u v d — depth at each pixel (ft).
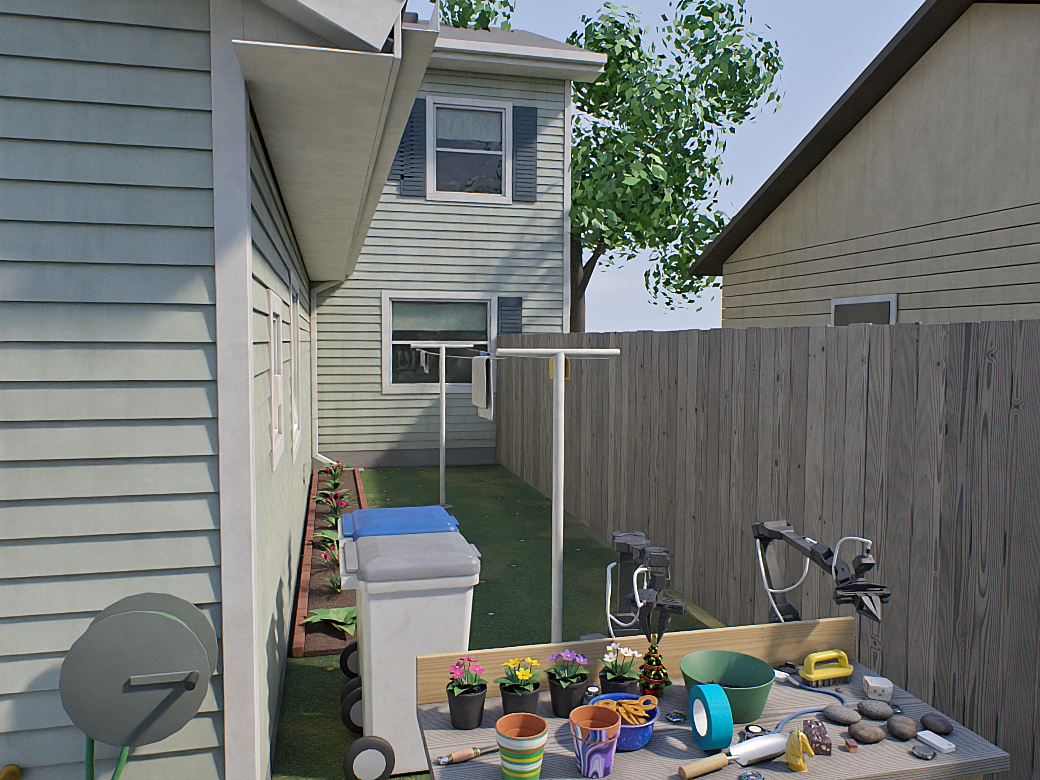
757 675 6.491
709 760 5.376
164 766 7.889
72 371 7.455
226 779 7.993
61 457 7.471
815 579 12.301
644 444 18.941
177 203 7.596
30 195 7.295
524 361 30.511
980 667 9.186
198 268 7.691
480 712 6.006
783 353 13.103
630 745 5.636
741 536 14.516
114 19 7.349
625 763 5.511
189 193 7.627
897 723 5.897
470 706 5.935
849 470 11.468
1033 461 8.465
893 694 6.612
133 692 6.985
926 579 10.005
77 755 7.673
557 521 13.030
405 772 10.129
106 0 7.341
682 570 16.962
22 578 7.490
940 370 9.740
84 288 7.440
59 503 7.523
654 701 5.915
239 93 7.620
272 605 10.898
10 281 7.294
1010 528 8.760
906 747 5.747
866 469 11.104
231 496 7.834
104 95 7.373
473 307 35.530
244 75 7.508
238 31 7.584
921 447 10.066
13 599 7.463
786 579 13.086
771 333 13.452
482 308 35.631
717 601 15.436
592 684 6.733
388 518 12.096
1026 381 8.539
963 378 9.388
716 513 15.439
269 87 7.861
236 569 7.889
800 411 12.647
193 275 7.677
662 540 17.970
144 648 6.984
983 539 9.124
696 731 5.802
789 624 7.160
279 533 12.806
